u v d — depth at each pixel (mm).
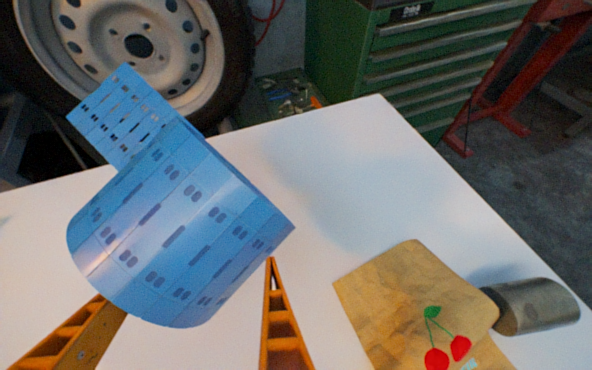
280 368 96
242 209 115
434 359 225
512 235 333
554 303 239
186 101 764
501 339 266
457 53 869
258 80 1103
